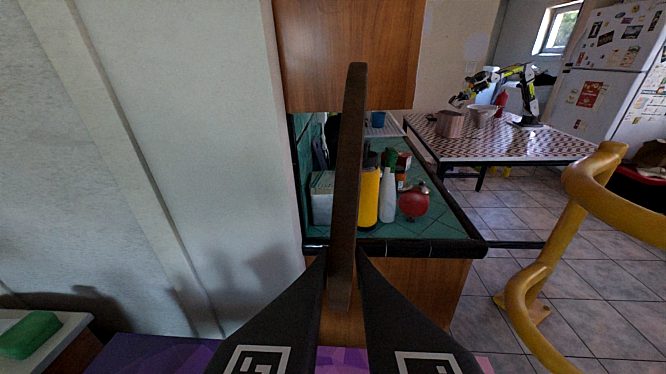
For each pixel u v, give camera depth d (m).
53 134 0.551
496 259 1.823
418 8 0.456
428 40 2.675
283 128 0.552
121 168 0.569
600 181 1.010
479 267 1.765
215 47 0.443
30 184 0.629
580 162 0.888
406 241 0.740
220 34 0.432
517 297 1.111
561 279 1.642
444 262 0.771
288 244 0.674
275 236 0.662
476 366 0.071
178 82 0.478
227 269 0.745
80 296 0.869
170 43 0.445
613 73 2.258
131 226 0.677
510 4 4.789
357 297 0.889
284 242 0.671
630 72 2.130
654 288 1.550
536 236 2.020
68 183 0.618
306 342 0.080
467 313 1.464
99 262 0.766
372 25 0.474
